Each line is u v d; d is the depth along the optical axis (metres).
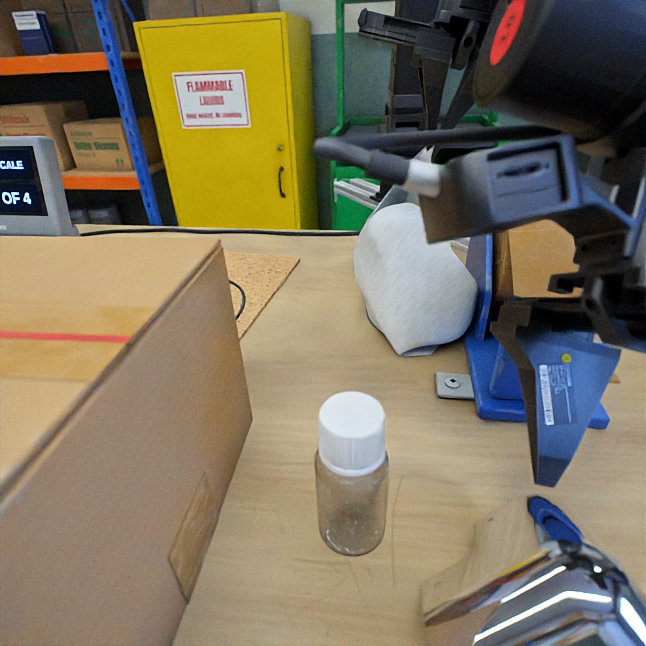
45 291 0.195
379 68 1.897
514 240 0.337
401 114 0.624
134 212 2.503
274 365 0.385
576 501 0.257
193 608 0.215
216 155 1.794
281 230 0.695
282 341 0.418
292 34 1.581
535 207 0.143
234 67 1.603
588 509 0.252
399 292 0.372
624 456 0.284
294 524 0.252
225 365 0.260
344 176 1.667
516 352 0.218
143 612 0.173
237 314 0.450
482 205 0.139
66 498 0.126
